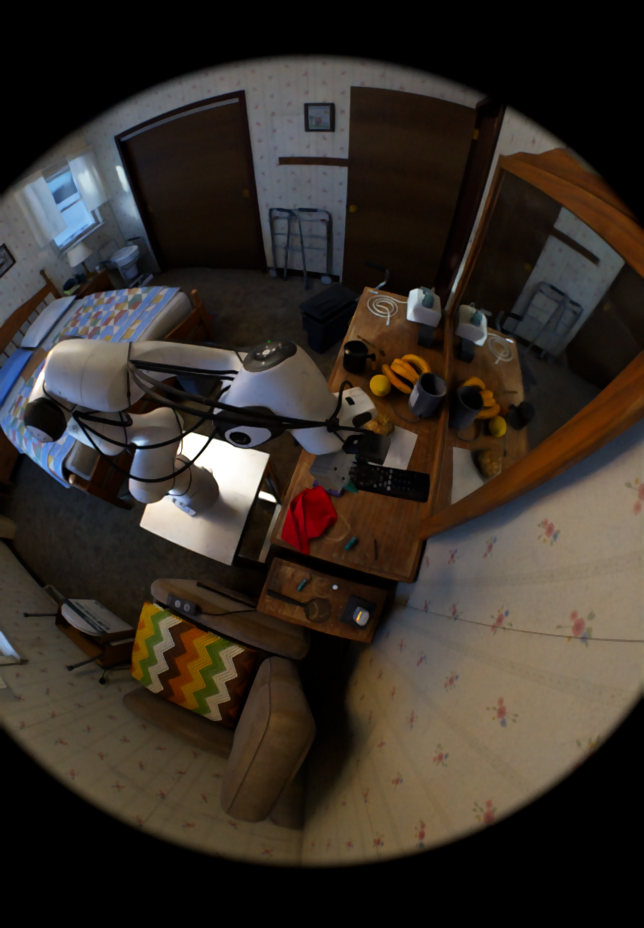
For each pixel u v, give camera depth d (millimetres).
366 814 251
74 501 1737
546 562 283
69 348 305
